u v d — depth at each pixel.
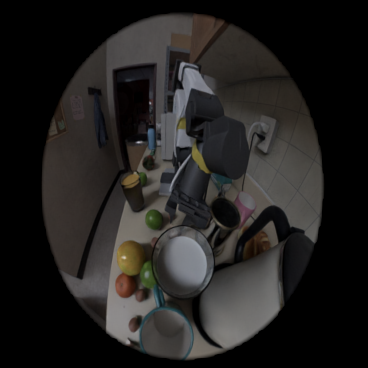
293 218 0.159
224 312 0.061
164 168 0.544
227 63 0.211
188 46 0.500
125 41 0.594
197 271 0.108
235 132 0.091
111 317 0.080
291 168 0.169
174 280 0.097
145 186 0.415
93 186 1.016
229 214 0.224
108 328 0.060
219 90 0.502
